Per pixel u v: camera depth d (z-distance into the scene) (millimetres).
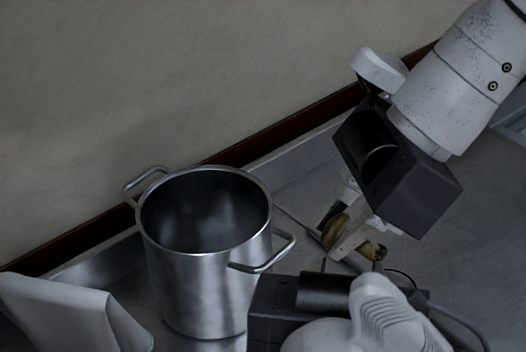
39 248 1084
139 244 1129
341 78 1308
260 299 630
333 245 746
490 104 690
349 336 575
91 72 1016
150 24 1037
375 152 693
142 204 1028
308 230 1176
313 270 701
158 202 1064
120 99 1062
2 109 960
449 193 689
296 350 574
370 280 558
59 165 1049
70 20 963
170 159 1163
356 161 708
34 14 929
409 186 678
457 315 574
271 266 954
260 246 998
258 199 1058
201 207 1107
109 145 1085
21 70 952
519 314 1035
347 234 735
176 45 1078
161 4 1034
